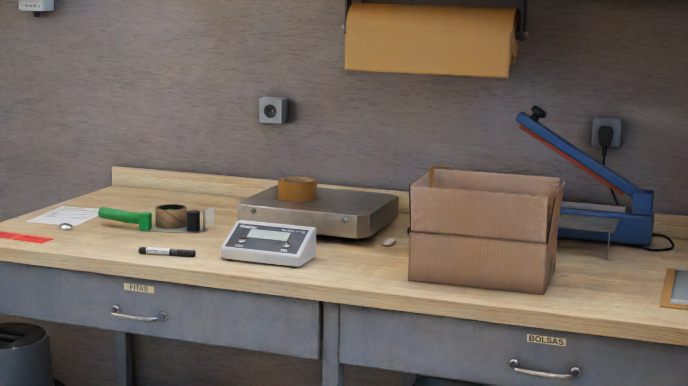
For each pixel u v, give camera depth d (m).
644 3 2.752
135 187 3.333
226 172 3.240
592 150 2.865
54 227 2.791
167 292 2.486
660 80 2.774
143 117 3.300
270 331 2.415
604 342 2.165
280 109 3.087
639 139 2.819
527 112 2.904
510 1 2.865
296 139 3.144
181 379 3.428
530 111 2.901
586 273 2.456
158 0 3.211
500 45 2.679
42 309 2.614
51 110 3.407
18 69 3.420
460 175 2.503
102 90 3.331
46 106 3.410
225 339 2.457
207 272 2.407
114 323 2.551
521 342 2.223
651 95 2.788
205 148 3.249
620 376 2.167
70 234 2.721
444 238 2.321
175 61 3.229
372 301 2.286
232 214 2.987
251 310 2.421
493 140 2.949
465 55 2.712
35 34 3.375
